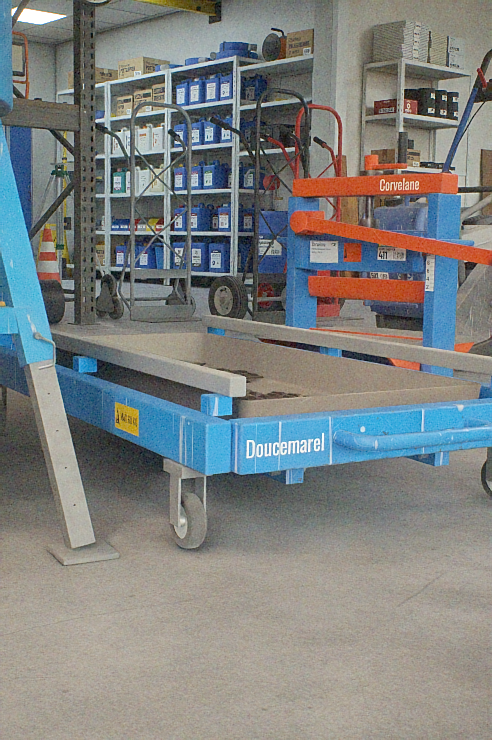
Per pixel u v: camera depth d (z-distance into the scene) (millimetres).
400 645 1105
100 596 1239
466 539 1508
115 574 1322
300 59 8189
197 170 9365
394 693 986
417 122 8376
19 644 1089
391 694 984
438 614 1200
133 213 5442
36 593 1246
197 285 9990
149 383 1706
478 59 8948
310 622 1167
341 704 961
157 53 10455
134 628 1139
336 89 7803
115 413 1596
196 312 6205
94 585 1278
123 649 1080
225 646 1093
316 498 1735
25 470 1904
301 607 1214
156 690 983
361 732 906
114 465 1960
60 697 965
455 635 1136
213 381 1419
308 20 8748
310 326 2912
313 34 8181
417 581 1316
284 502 1704
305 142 5323
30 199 11441
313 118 8007
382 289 2677
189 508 1407
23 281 1401
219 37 9677
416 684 1007
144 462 1991
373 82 8138
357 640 1116
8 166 1414
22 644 1089
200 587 1278
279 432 1368
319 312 5923
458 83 8810
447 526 1576
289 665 1047
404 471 1954
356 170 8123
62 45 11874
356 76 8008
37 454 2047
